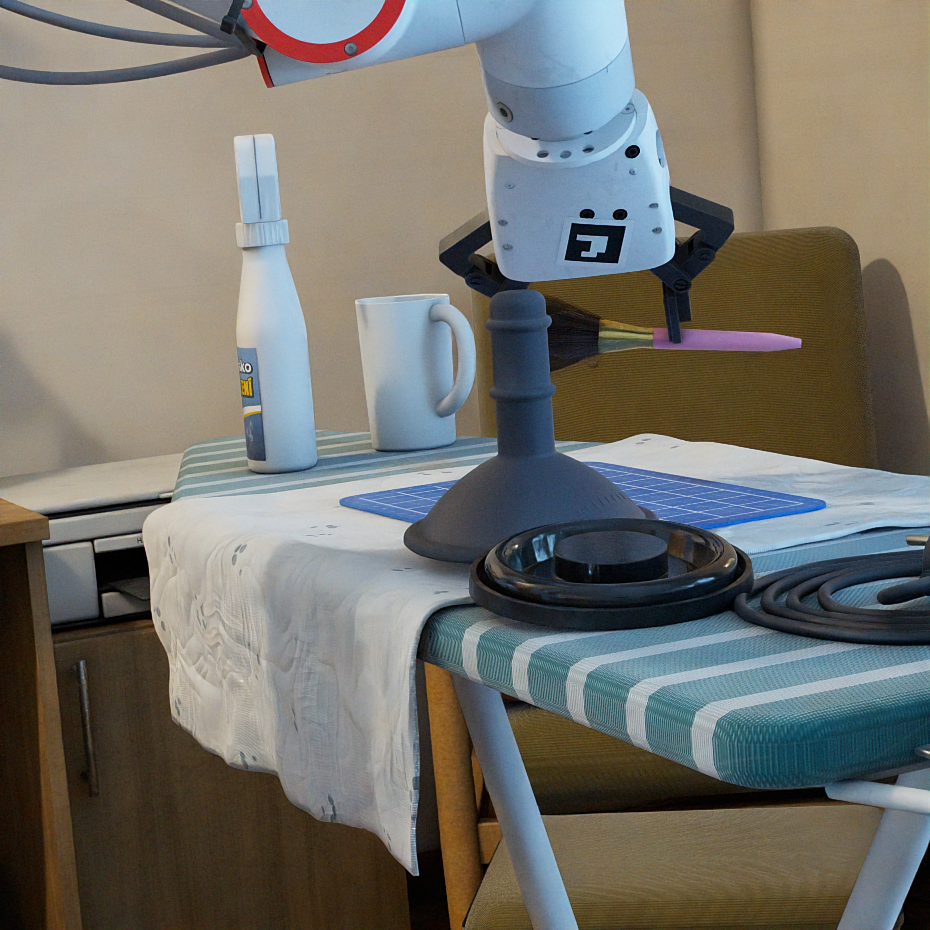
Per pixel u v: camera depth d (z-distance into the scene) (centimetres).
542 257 132.8
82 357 328.3
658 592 103.5
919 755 86.9
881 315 347.2
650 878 236.4
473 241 134.3
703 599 103.8
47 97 322.9
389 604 112.5
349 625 116.1
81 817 285.4
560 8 118.3
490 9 117.8
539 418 118.8
